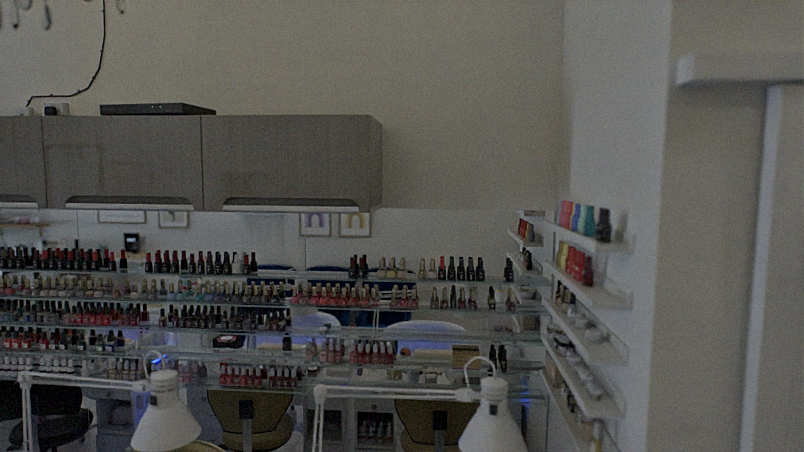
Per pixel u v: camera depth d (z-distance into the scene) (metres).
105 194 1.797
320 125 1.701
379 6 1.963
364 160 1.699
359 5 1.970
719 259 1.020
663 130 1.010
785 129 0.936
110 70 2.090
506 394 1.369
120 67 2.085
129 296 2.176
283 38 2.010
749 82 0.946
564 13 1.902
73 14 2.081
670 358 1.049
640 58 1.138
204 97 2.065
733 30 0.975
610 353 1.220
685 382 1.051
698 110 0.995
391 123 2.004
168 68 2.066
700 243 1.020
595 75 1.485
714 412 1.052
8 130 1.807
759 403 0.991
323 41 1.997
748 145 0.993
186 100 2.073
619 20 1.283
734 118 0.991
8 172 1.823
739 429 1.051
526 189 1.981
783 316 0.970
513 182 1.983
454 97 1.971
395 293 2.026
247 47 2.027
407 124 1.999
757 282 0.991
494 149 1.977
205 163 1.751
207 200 1.764
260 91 2.041
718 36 0.979
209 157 1.748
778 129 0.937
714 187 1.007
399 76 1.983
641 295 1.108
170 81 2.071
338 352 2.091
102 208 1.805
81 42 2.090
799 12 0.961
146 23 2.056
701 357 1.043
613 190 1.307
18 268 2.159
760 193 0.986
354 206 1.733
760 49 0.974
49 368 2.194
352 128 1.691
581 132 1.630
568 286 1.394
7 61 2.128
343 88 2.008
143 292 2.142
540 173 1.970
